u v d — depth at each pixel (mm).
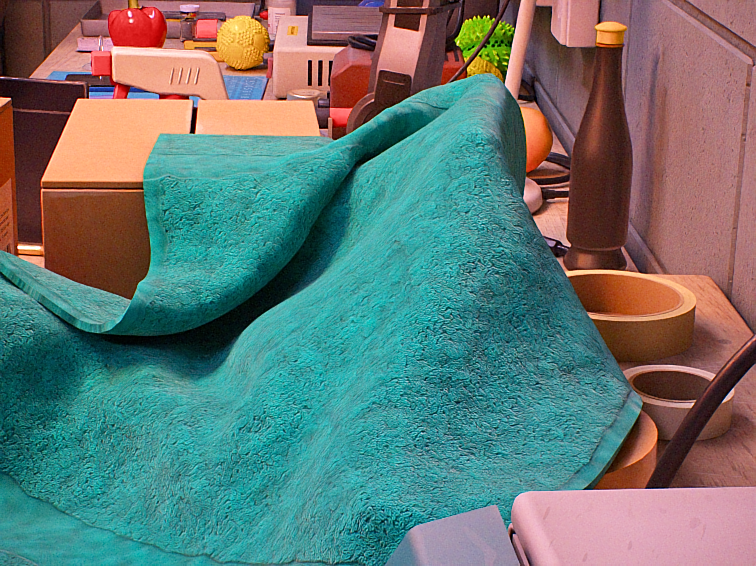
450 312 667
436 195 719
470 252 690
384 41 1210
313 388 672
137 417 714
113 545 680
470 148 732
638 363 918
